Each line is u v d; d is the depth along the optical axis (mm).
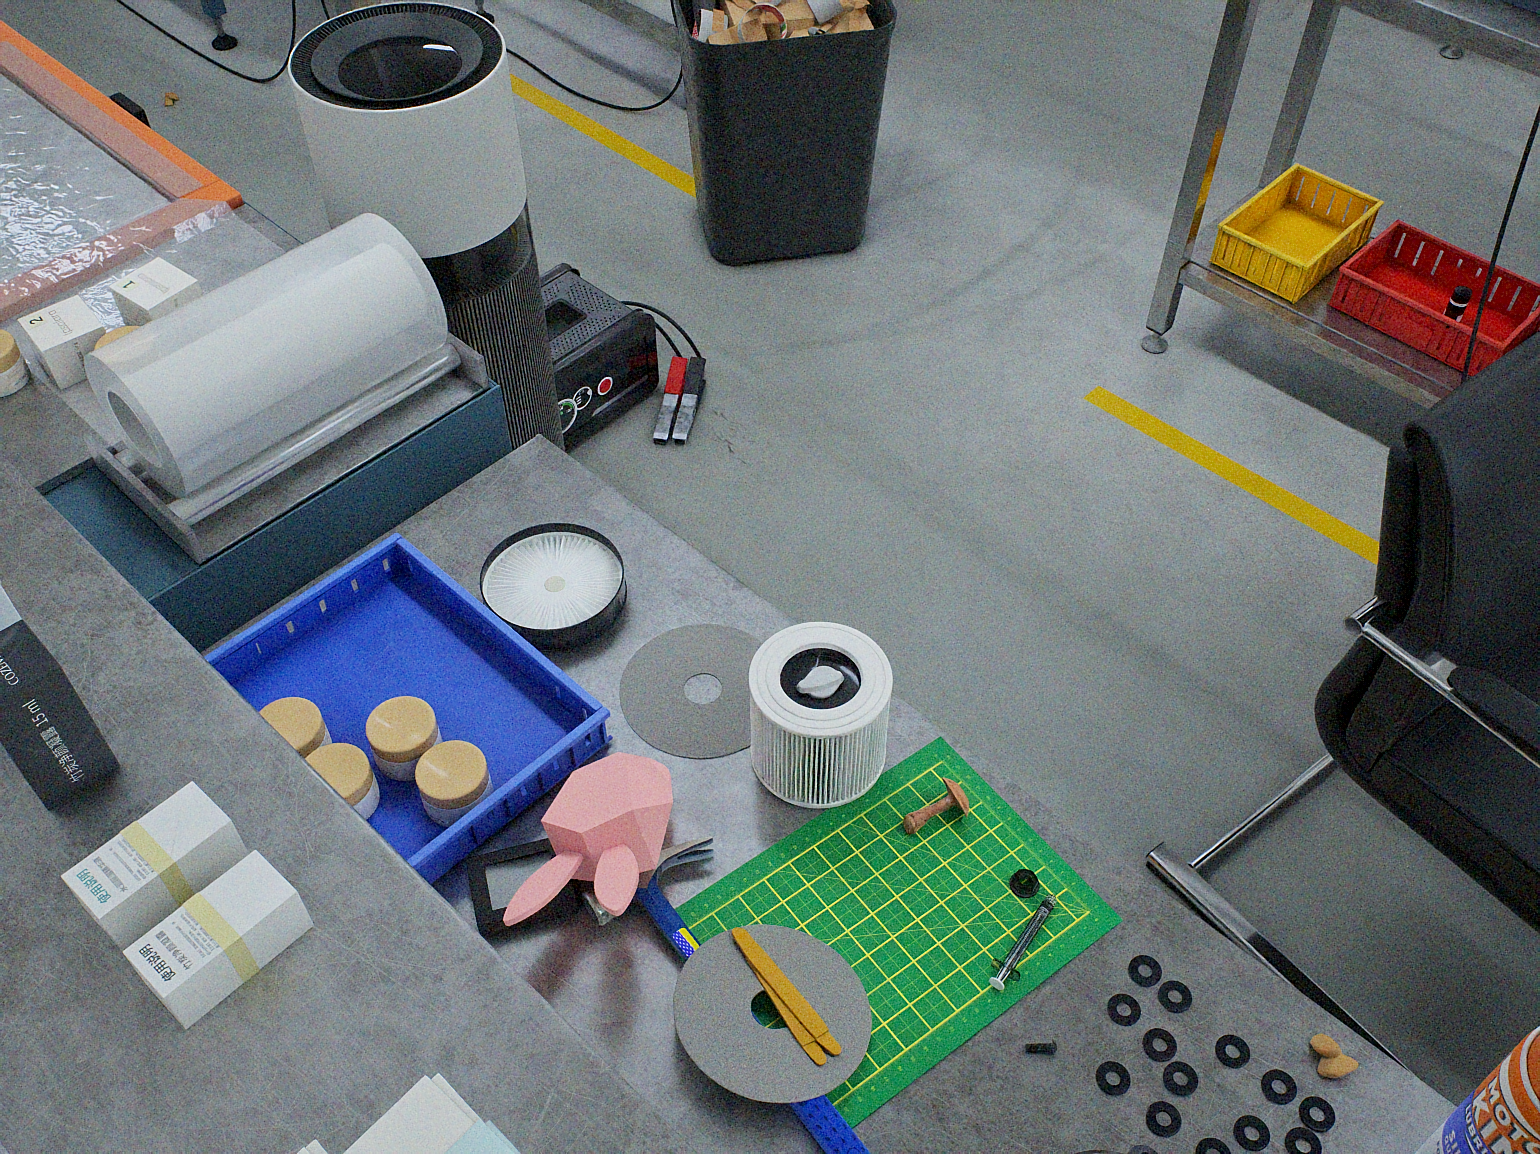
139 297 1497
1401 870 2024
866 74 2639
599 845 1105
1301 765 2139
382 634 1326
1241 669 2257
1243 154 3204
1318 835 2061
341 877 641
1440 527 1390
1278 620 2323
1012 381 2701
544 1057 587
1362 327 2497
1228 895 1997
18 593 749
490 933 1132
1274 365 2734
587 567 1366
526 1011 600
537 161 3174
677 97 3350
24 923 626
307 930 624
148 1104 574
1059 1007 1098
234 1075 582
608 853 1101
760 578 2376
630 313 2537
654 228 3013
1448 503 1361
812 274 2913
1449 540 1380
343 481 1412
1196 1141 1032
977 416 2637
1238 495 2507
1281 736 2173
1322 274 2573
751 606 1359
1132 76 3420
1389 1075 1065
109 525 1372
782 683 1181
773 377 2705
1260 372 2721
